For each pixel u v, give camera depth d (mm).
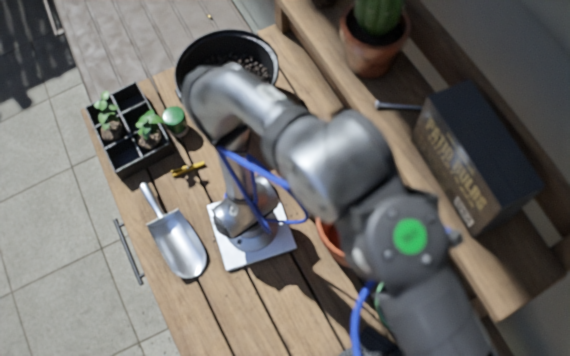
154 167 1055
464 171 536
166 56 1528
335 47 701
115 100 1106
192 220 1005
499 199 495
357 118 373
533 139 568
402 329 370
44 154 2057
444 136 548
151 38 1560
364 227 360
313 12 729
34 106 2160
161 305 936
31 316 1775
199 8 1607
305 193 372
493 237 583
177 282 954
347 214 376
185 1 1622
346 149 361
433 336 358
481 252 576
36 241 1897
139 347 1729
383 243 352
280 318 923
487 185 502
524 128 574
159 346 1730
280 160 385
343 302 932
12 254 1876
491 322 908
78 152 2056
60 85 2202
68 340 1739
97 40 1565
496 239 582
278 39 1189
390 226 354
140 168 1042
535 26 571
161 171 1051
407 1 662
